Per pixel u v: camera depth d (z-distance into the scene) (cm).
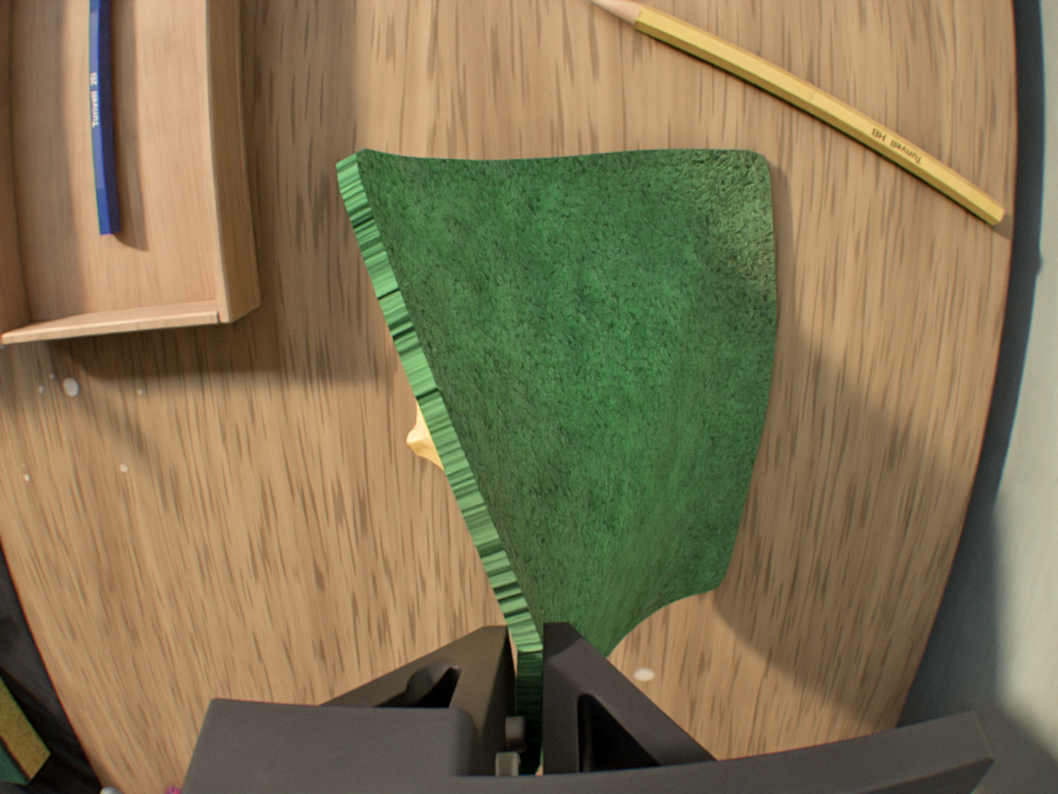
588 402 16.1
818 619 25.3
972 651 25.1
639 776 6.6
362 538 24.8
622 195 18.7
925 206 20.3
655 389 17.9
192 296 21.9
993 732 22.1
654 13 18.3
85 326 20.2
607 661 11.1
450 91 20.0
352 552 25.0
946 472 23.2
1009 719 21.2
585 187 18.0
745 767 6.5
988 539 25.0
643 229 19.0
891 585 24.7
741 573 24.7
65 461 24.6
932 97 19.1
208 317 20.0
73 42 19.1
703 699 26.6
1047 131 19.9
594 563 15.2
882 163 20.0
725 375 21.3
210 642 26.9
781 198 20.6
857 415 22.6
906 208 20.4
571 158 17.8
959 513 23.7
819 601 25.0
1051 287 20.9
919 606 25.0
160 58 19.3
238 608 26.2
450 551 24.8
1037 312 21.9
